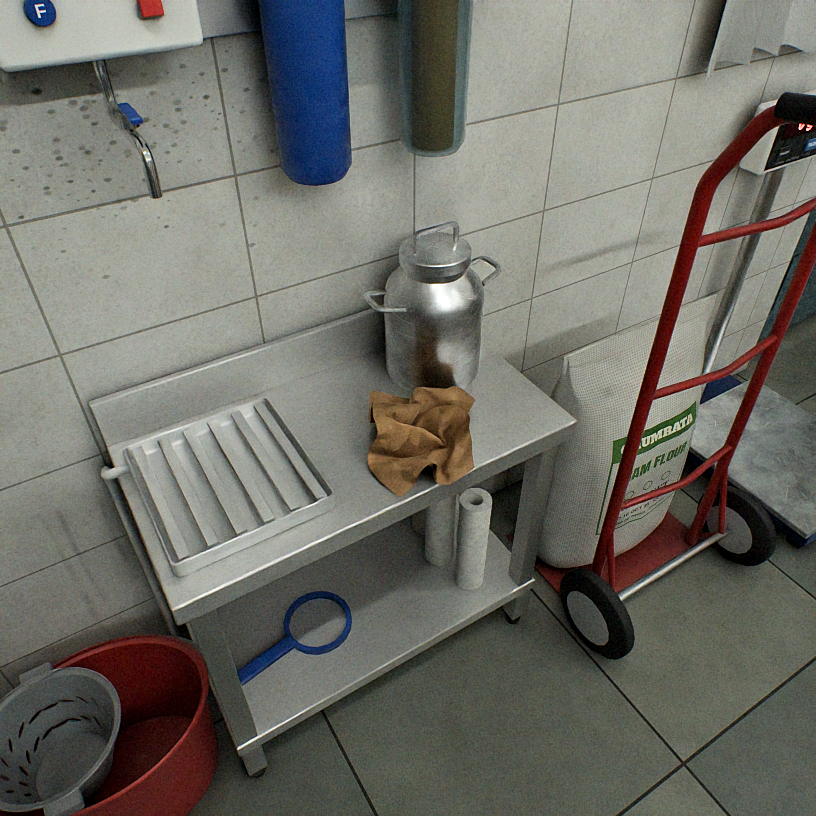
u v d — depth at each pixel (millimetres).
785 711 1386
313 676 1278
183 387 1099
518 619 1533
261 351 1141
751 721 1371
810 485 1735
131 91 835
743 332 2089
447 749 1331
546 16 1087
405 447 1047
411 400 1108
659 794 1269
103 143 851
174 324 1045
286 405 1166
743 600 1583
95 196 881
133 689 1306
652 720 1373
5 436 1001
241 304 1088
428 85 929
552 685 1429
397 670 1455
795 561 1666
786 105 776
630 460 1240
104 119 836
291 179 916
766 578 1629
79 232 895
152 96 850
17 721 1129
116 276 955
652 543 1698
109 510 1180
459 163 1159
